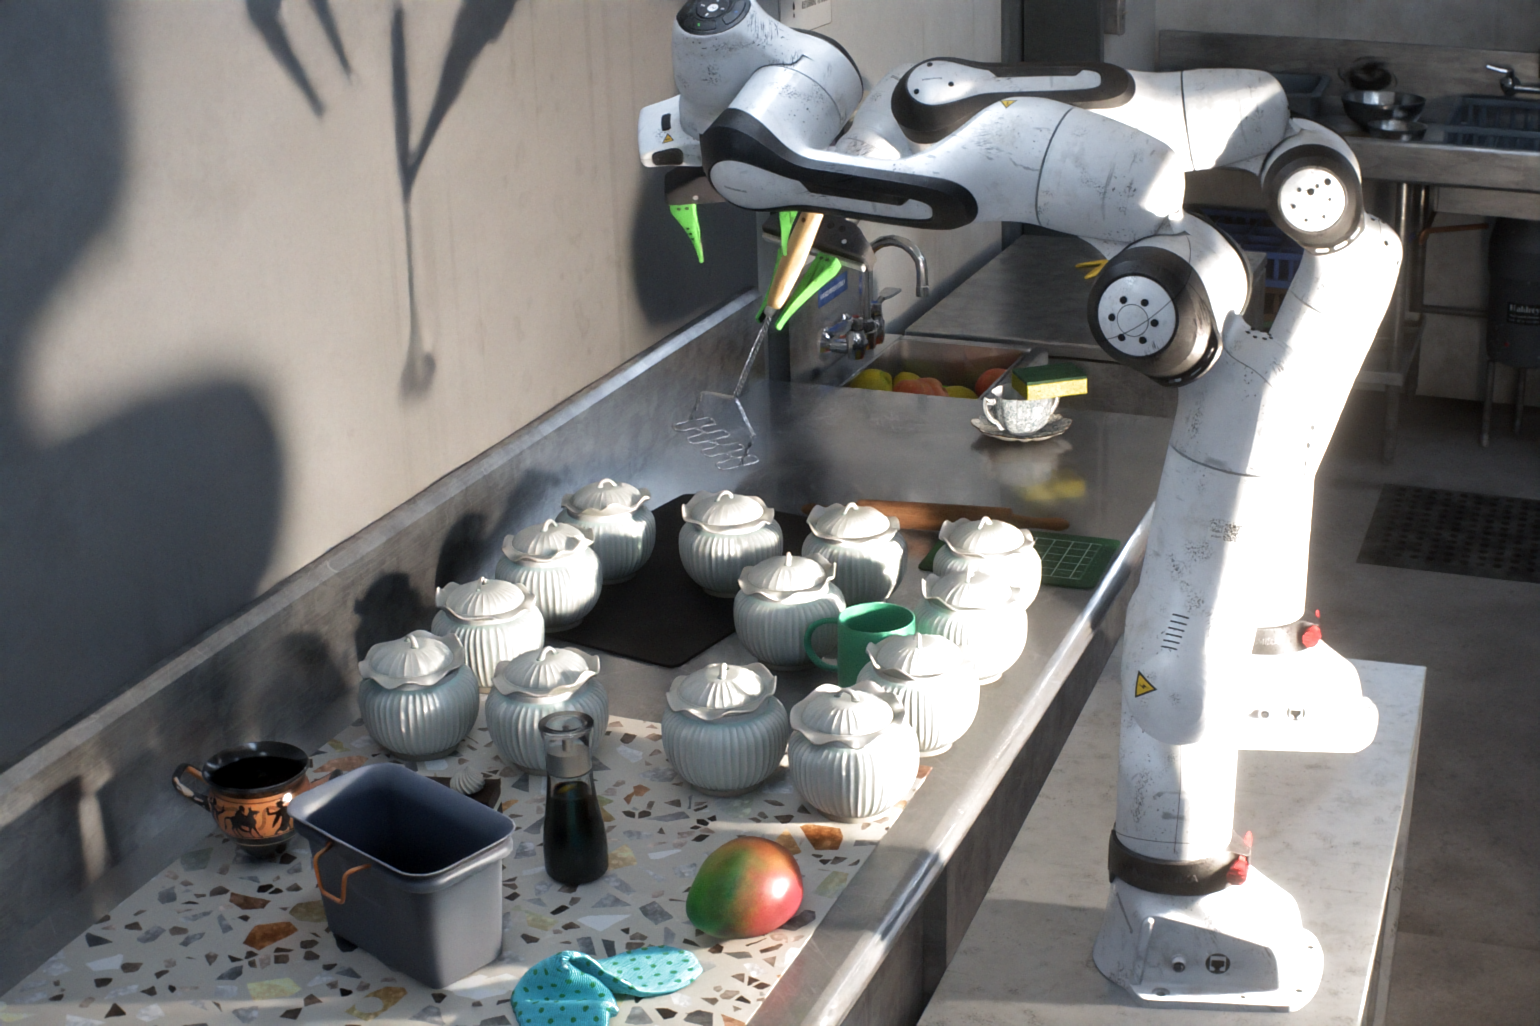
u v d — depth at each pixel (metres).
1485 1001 3.339
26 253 1.932
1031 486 3.084
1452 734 4.251
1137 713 1.815
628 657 2.565
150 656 2.179
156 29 2.069
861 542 2.619
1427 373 6.352
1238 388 1.765
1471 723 4.293
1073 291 4.429
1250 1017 1.916
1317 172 2.161
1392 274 2.256
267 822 2.062
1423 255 6.143
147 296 2.111
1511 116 5.850
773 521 2.730
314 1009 1.856
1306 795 2.314
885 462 3.202
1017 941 2.061
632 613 2.683
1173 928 1.935
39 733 2.021
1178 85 2.232
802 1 3.660
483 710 2.433
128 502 2.120
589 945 1.952
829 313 3.844
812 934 1.964
